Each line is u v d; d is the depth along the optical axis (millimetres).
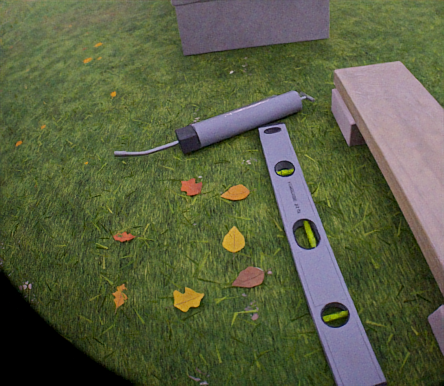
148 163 652
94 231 471
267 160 631
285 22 1125
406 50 1076
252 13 1087
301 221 506
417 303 351
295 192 556
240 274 424
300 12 1116
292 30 1144
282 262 449
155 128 762
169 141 720
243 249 472
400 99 654
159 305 360
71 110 822
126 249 449
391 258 436
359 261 440
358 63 1014
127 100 876
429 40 1148
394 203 540
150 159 664
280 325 345
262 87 916
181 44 1202
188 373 255
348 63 1016
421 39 1158
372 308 359
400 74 741
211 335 323
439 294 356
